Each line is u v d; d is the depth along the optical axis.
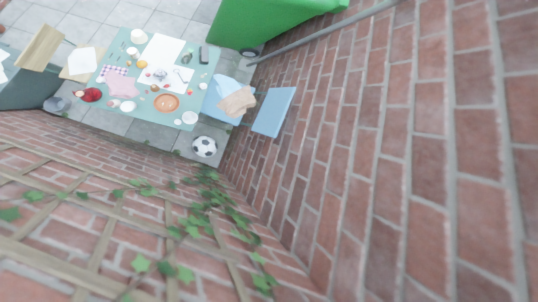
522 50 0.414
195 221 0.628
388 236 0.462
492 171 0.375
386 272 0.437
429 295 0.372
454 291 0.351
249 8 1.117
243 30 1.413
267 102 1.088
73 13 1.998
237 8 1.152
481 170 0.387
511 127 0.379
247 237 0.639
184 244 0.545
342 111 0.744
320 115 0.836
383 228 0.476
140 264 0.407
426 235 0.410
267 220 0.818
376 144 0.584
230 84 1.295
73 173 0.743
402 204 0.467
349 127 0.686
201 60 1.027
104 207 0.569
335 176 0.647
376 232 0.485
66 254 0.402
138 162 1.093
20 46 1.853
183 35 1.941
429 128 0.489
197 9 2.057
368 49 0.777
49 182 0.637
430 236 0.405
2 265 0.346
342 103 0.765
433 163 0.453
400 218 0.458
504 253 0.326
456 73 0.494
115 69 1.054
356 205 0.553
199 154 1.402
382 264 0.448
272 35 1.364
